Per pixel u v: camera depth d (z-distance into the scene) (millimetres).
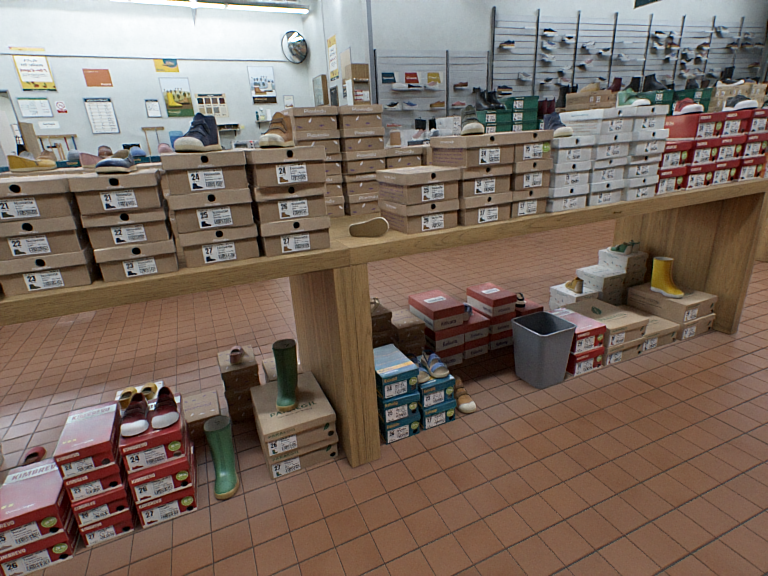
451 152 1460
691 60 9455
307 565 1205
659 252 2568
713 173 1948
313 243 1273
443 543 1244
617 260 2614
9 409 2036
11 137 9603
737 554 1181
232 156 1131
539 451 1569
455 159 1447
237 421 1818
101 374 2293
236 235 1189
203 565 1226
